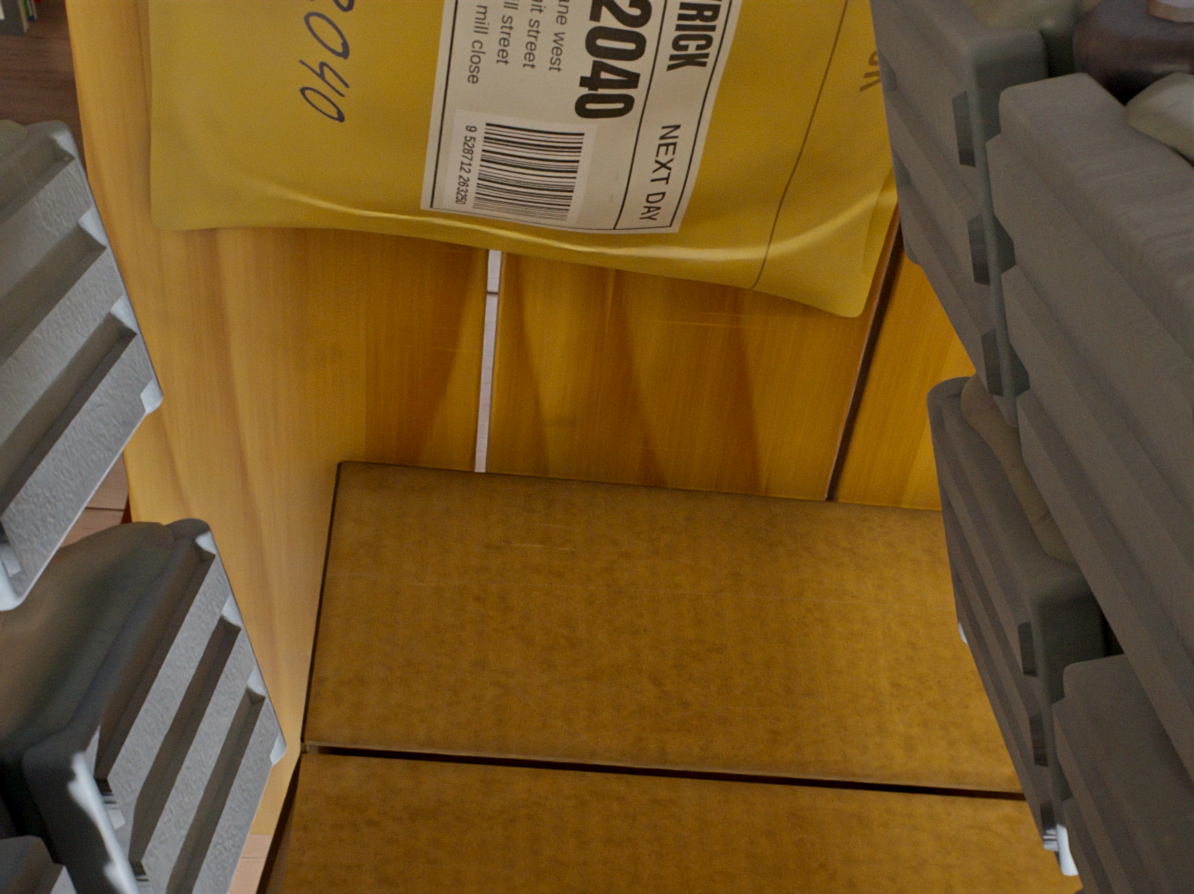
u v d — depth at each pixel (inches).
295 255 22.98
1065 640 3.50
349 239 22.82
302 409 24.89
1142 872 2.79
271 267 23.11
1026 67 2.99
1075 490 2.64
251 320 23.74
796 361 24.41
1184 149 2.31
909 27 3.53
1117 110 2.51
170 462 25.58
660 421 25.16
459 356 24.24
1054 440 2.79
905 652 24.23
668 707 22.97
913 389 24.81
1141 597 2.34
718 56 19.59
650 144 20.28
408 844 20.80
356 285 23.35
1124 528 2.29
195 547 4.52
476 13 18.98
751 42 19.55
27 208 3.80
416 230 22.23
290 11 19.37
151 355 24.14
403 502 25.05
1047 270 2.48
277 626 28.17
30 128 4.11
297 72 19.76
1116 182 2.24
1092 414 2.36
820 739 22.93
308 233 22.74
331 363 24.30
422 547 24.47
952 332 24.08
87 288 4.05
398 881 20.36
